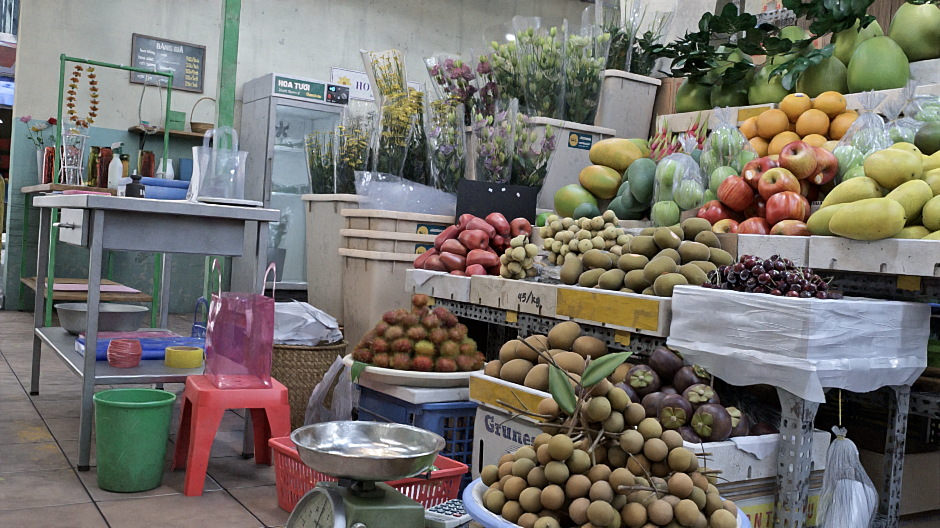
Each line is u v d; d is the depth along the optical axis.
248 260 6.076
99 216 2.181
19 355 3.893
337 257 3.294
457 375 2.097
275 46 6.494
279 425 2.153
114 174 4.672
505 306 2.275
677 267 1.898
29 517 1.836
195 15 6.164
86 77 5.804
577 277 2.064
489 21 7.509
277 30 6.495
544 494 1.168
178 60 6.109
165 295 3.285
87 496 2.001
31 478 2.106
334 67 6.742
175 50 6.094
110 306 3.141
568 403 1.238
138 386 3.367
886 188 1.828
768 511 1.586
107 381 2.217
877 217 1.682
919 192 1.726
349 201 3.240
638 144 2.849
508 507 1.202
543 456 1.207
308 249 3.520
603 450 1.276
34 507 1.903
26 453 2.321
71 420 2.729
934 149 2.039
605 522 1.116
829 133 2.473
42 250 3.048
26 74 5.610
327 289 3.376
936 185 1.773
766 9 3.311
